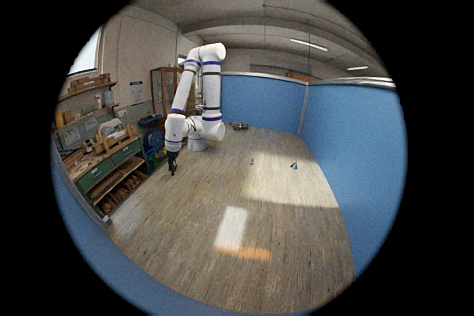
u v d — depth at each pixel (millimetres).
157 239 383
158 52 1641
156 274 248
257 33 2282
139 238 360
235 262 342
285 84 1365
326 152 821
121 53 945
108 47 675
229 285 258
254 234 451
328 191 647
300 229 448
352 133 497
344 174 543
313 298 144
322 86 886
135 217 447
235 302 197
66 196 117
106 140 812
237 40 2948
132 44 1034
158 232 414
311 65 3273
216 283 263
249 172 838
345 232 360
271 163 945
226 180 759
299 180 764
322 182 733
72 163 545
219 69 716
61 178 133
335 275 192
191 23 1740
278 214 539
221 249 389
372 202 258
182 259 331
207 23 1743
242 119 1785
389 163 195
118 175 1002
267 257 353
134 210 480
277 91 1445
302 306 130
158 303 76
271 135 1503
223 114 1827
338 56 1932
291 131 1653
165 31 1497
